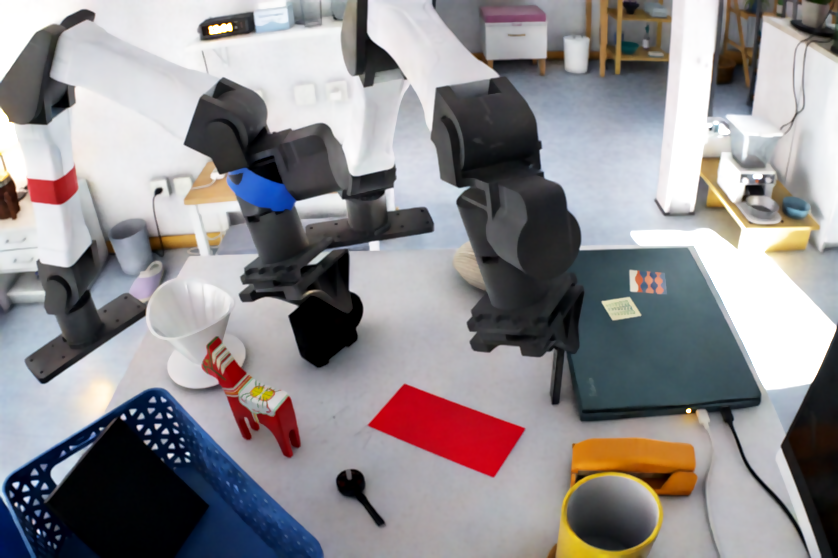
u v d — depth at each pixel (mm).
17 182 2506
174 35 2198
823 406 410
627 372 710
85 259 770
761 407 671
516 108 522
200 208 2237
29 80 574
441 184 3046
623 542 534
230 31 2046
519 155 538
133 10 2128
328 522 592
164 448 620
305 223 2525
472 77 543
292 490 626
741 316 2122
